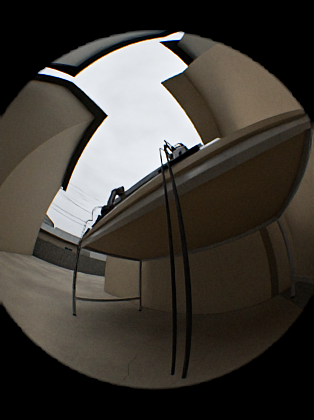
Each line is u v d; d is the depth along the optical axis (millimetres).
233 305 496
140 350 185
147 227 455
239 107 417
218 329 282
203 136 1462
